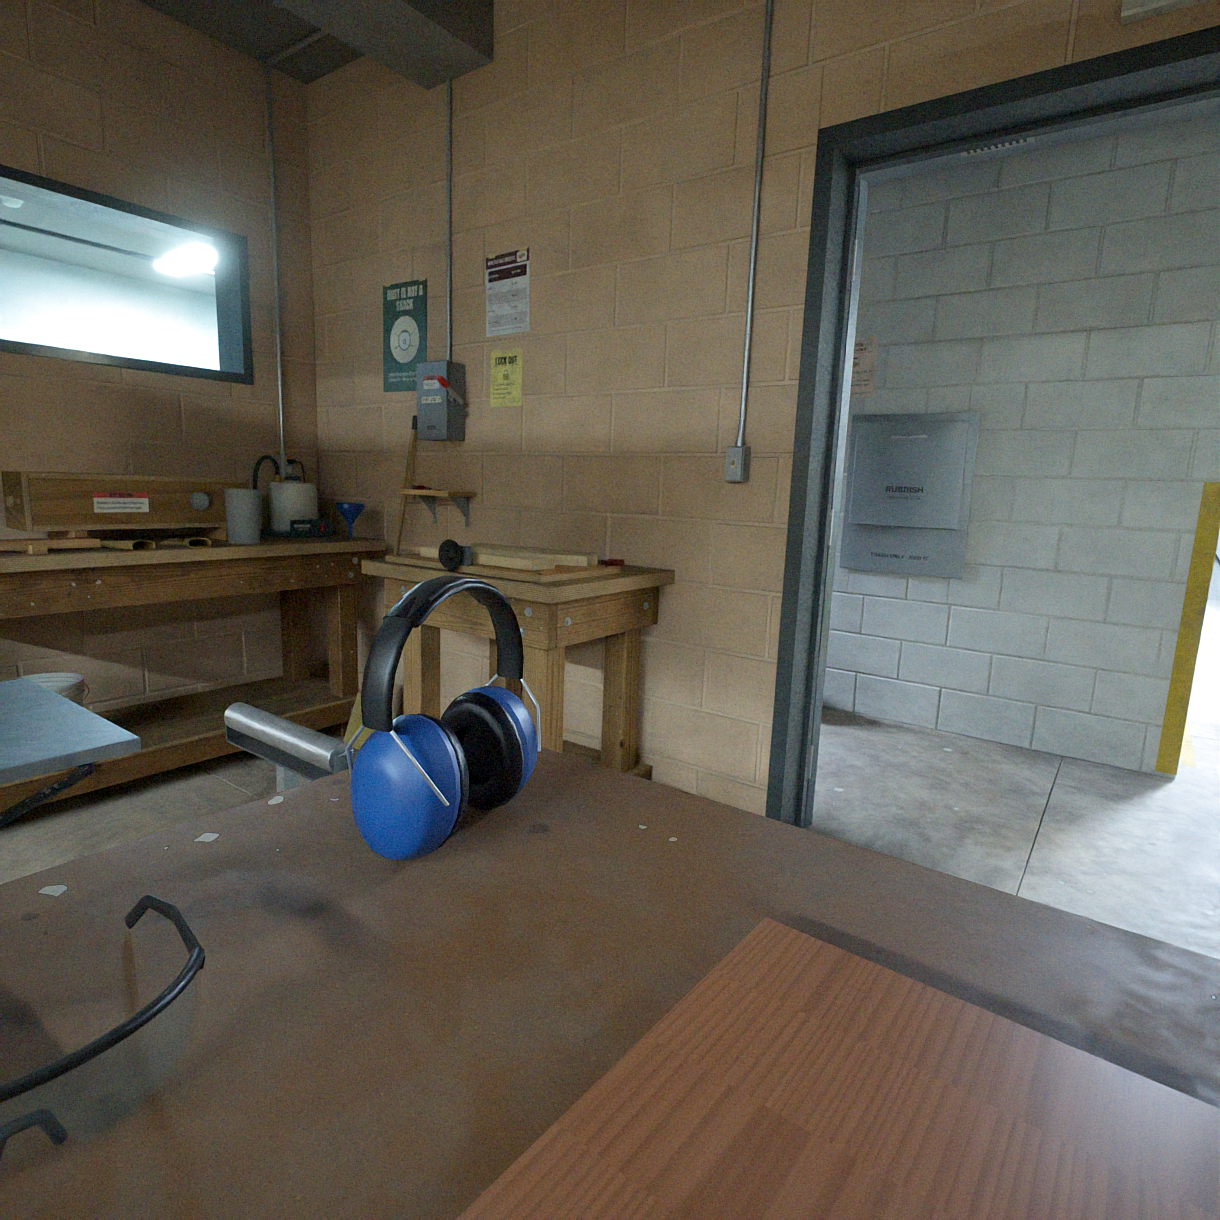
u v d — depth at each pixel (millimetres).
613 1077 308
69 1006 363
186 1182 275
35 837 2231
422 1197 273
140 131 2724
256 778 2720
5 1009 359
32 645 2658
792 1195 259
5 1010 359
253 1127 300
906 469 3488
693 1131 283
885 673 3691
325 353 3340
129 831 2289
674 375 2292
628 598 2263
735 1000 357
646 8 2205
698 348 2233
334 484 3415
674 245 2241
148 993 374
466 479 2894
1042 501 3203
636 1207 253
